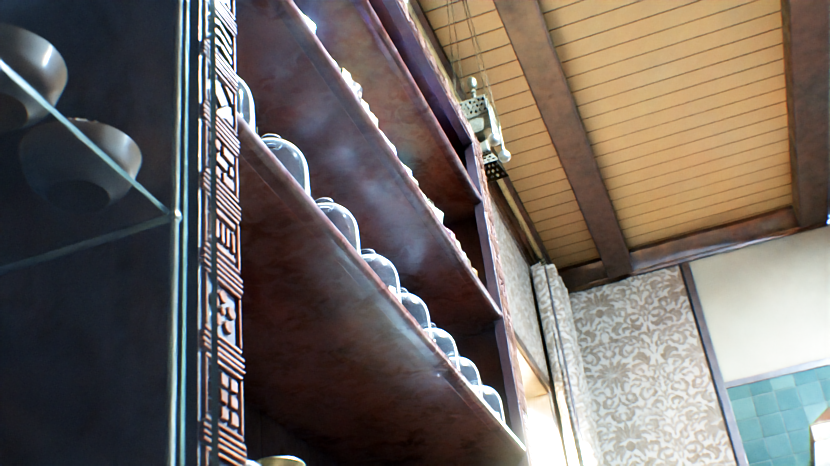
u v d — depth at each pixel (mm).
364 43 1683
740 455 4565
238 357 793
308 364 1407
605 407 4896
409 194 1581
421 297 1877
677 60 3920
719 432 4655
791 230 4982
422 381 1504
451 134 2230
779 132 4420
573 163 4220
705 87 4085
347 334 1342
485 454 1817
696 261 5093
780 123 4362
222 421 747
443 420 1650
